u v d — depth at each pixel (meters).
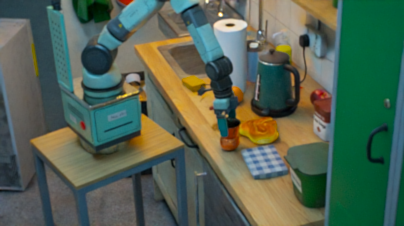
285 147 2.419
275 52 2.601
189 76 2.959
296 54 3.009
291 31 3.015
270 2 3.174
